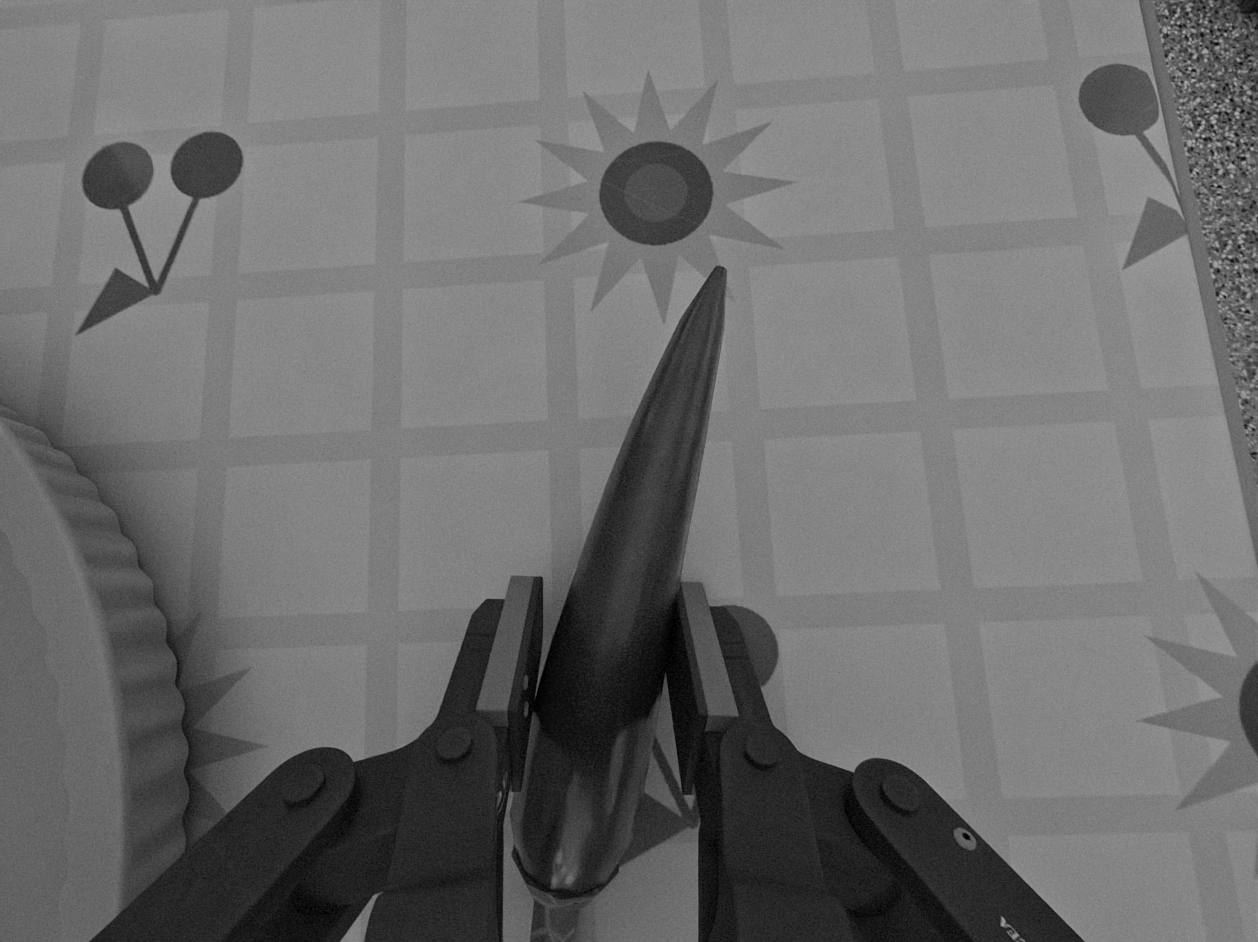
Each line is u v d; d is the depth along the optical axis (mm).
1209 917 115
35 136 157
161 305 148
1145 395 131
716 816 77
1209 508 127
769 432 134
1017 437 131
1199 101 925
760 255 141
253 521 138
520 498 135
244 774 129
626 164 147
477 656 94
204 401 143
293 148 152
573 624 100
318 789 65
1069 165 140
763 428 135
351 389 141
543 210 146
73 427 144
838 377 136
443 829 63
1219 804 118
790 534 131
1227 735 120
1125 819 119
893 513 130
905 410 134
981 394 133
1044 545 127
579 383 139
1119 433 130
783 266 140
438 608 132
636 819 106
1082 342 134
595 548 101
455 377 140
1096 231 138
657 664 101
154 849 115
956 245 139
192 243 150
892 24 149
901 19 149
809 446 133
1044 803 120
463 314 143
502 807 79
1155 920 116
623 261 143
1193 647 123
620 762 98
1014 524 128
